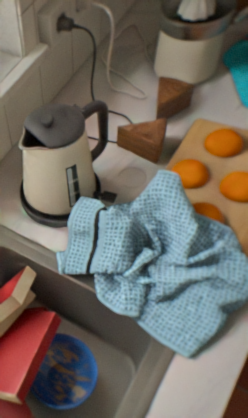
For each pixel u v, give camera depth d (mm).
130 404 814
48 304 1109
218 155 1064
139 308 888
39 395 979
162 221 951
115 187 1087
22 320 1008
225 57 1270
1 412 975
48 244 1023
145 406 807
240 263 880
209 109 1183
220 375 824
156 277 882
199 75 1212
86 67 1352
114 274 941
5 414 972
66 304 1053
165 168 1097
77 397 979
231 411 1622
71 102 1277
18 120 1193
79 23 1263
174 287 870
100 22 1362
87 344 1057
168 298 907
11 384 893
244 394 1646
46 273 1012
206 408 798
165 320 882
